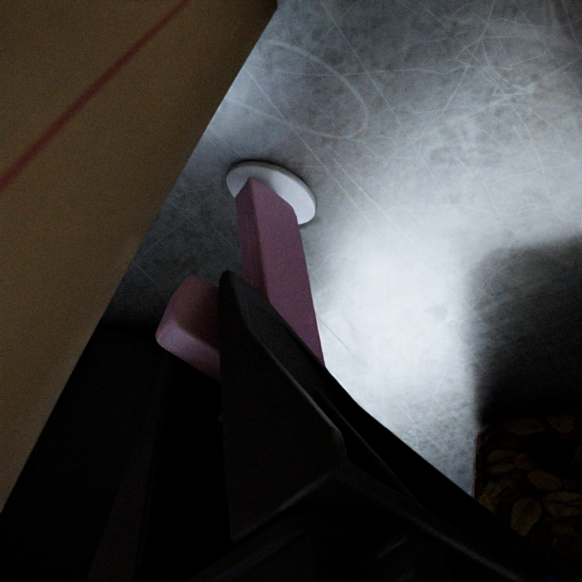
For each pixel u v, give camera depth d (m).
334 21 0.170
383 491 0.086
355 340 0.242
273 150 0.198
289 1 0.169
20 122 0.068
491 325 0.228
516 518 0.208
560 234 0.200
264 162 0.200
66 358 0.063
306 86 0.183
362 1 0.166
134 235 0.080
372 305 0.231
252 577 0.082
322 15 0.170
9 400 0.055
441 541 0.091
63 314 0.064
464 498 0.128
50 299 0.063
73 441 0.204
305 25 0.172
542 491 0.213
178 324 0.140
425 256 0.214
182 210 0.217
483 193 0.196
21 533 0.172
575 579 0.123
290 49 0.177
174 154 0.093
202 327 0.144
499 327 0.228
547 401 0.248
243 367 0.116
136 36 0.096
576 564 0.189
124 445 0.210
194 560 0.112
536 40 0.164
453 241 0.209
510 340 0.231
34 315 0.061
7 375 0.056
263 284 0.168
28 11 0.075
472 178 0.193
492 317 0.226
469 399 0.253
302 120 0.190
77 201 0.072
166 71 0.100
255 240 0.179
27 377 0.057
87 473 0.196
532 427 0.238
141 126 0.088
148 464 0.123
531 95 0.174
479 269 0.214
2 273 0.059
